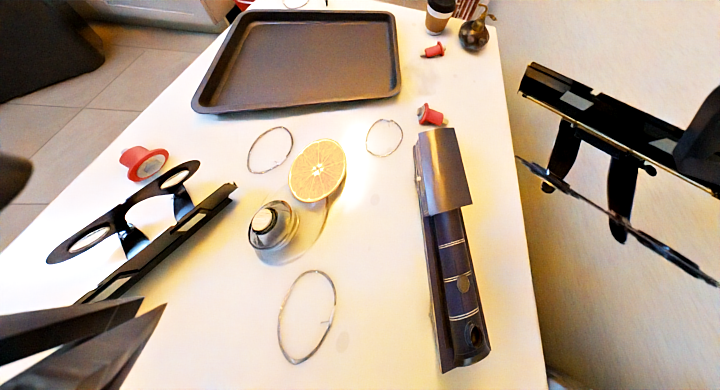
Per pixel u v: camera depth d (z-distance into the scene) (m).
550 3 0.711
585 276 0.476
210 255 0.269
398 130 0.407
